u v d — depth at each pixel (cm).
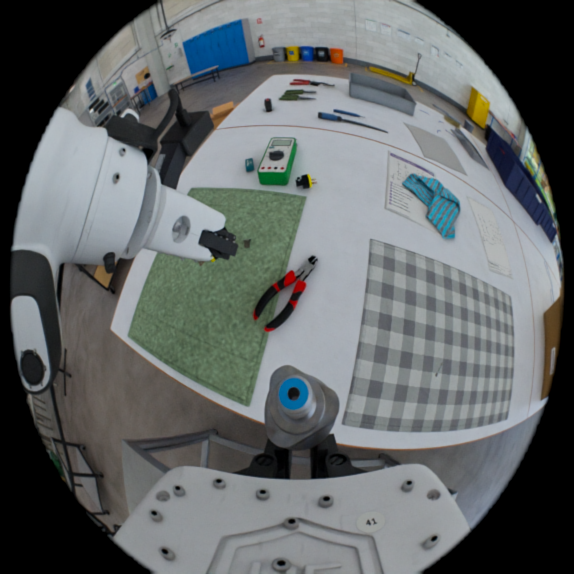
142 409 116.4
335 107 78.1
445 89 286.0
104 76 291.3
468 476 64.8
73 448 86.1
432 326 39.7
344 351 40.7
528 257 39.8
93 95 361.5
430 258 45.7
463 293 41.0
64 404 110.5
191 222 16.8
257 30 327.9
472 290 40.9
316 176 58.7
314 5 215.8
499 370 30.6
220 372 41.1
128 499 29.5
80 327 149.3
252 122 77.0
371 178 57.2
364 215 52.0
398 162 60.0
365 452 97.8
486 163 64.4
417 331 39.9
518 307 34.8
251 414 37.9
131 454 37.6
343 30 281.5
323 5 209.2
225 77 389.0
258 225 53.2
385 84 84.1
